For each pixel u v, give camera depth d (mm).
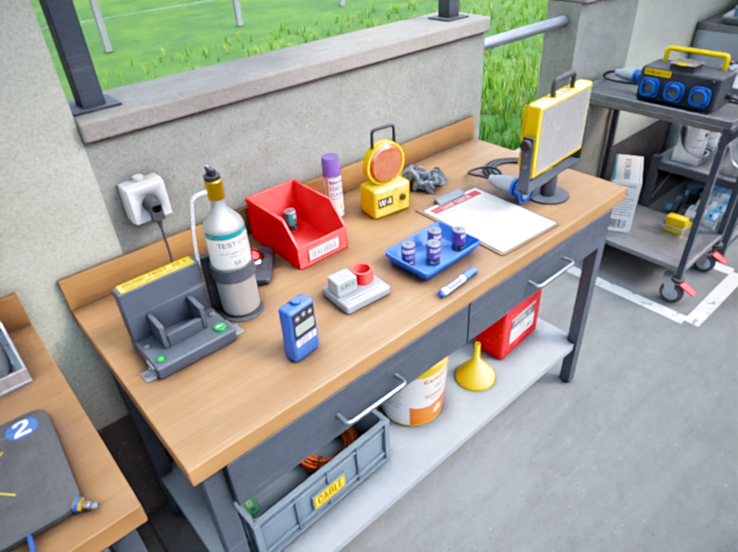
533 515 1648
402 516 1665
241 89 1305
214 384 1044
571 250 1542
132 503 824
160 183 1233
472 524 1634
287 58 1453
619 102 2200
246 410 988
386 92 1640
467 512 1666
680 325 2305
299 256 1321
